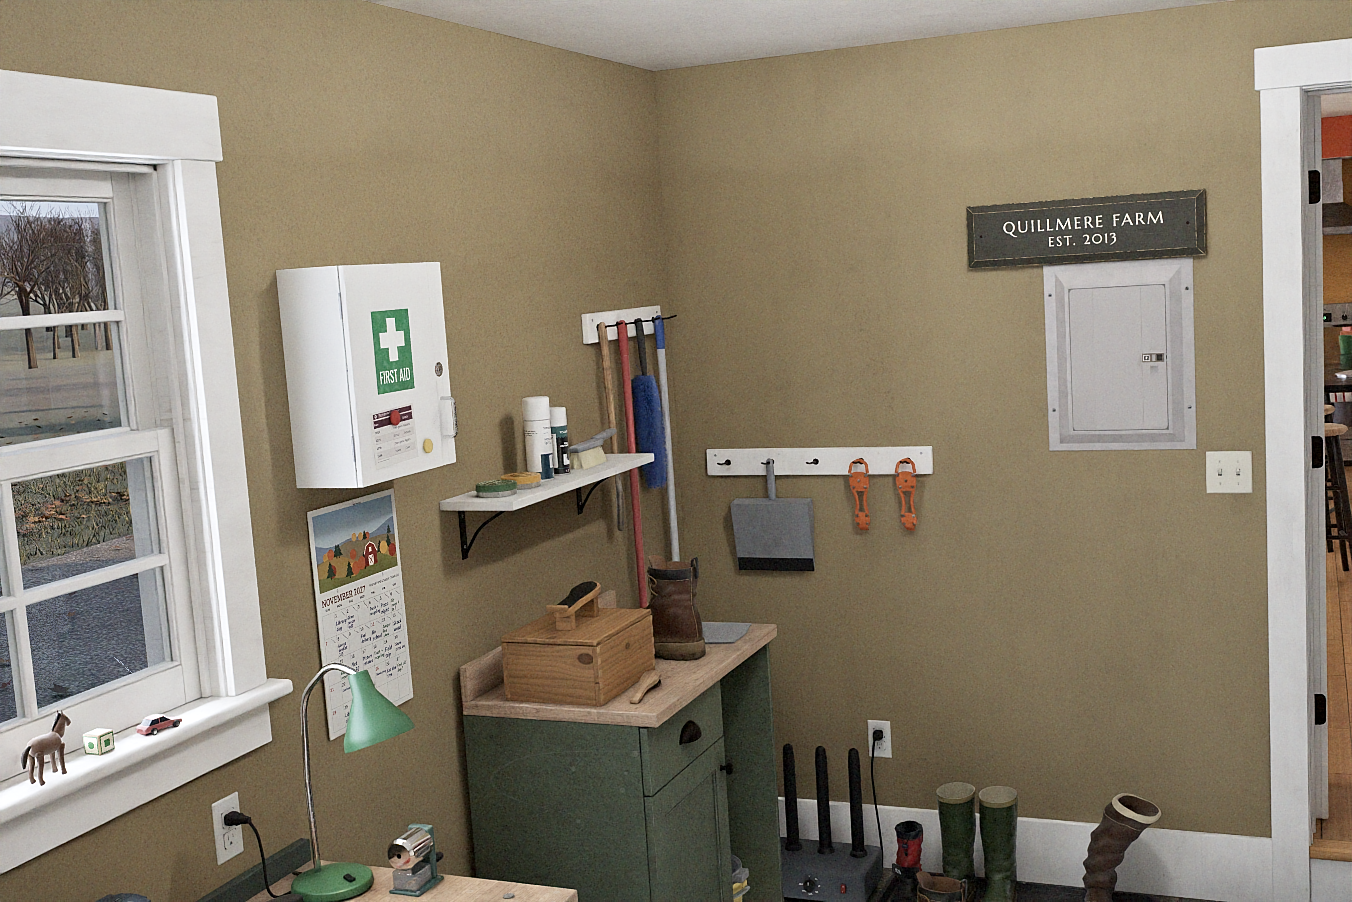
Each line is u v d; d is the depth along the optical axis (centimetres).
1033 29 405.3
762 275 444.8
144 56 252.1
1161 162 397.3
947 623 437.6
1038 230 408.2
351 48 306.9
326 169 298.6
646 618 351.2
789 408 447.3
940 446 431.1
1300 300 387.0
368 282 285.0
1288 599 398.2
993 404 423.5
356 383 281.0
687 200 450.7
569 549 394.7
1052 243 407.2
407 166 325.5
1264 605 402.7
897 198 426.0
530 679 334.5
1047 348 415.3
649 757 323.0
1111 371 408.0
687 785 342.5
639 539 424.8
